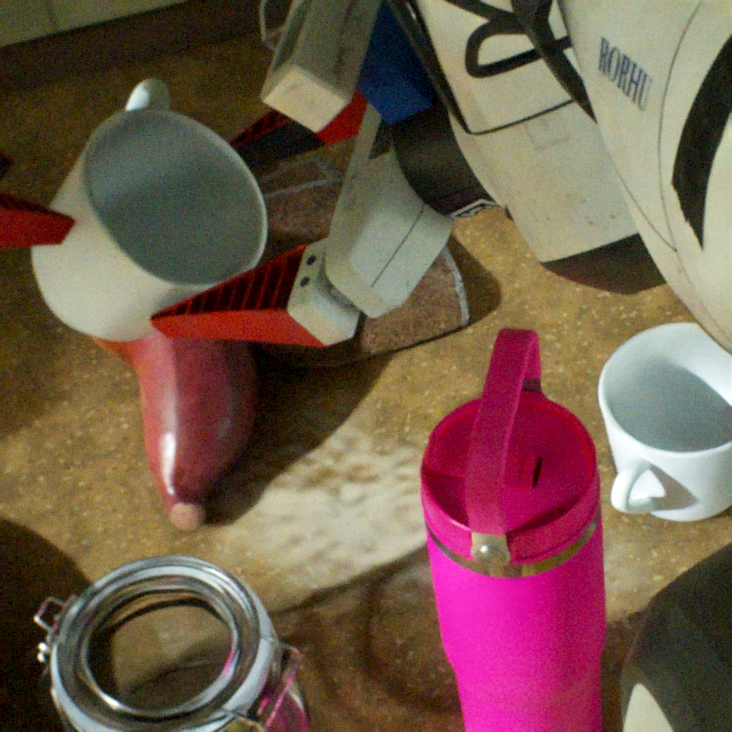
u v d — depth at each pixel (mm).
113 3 1346
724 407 1125
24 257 1265
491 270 1240
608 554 1115
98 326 911
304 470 1159
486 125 664
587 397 1179
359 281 805
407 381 1193
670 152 416
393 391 1189
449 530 875
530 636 919
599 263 662
